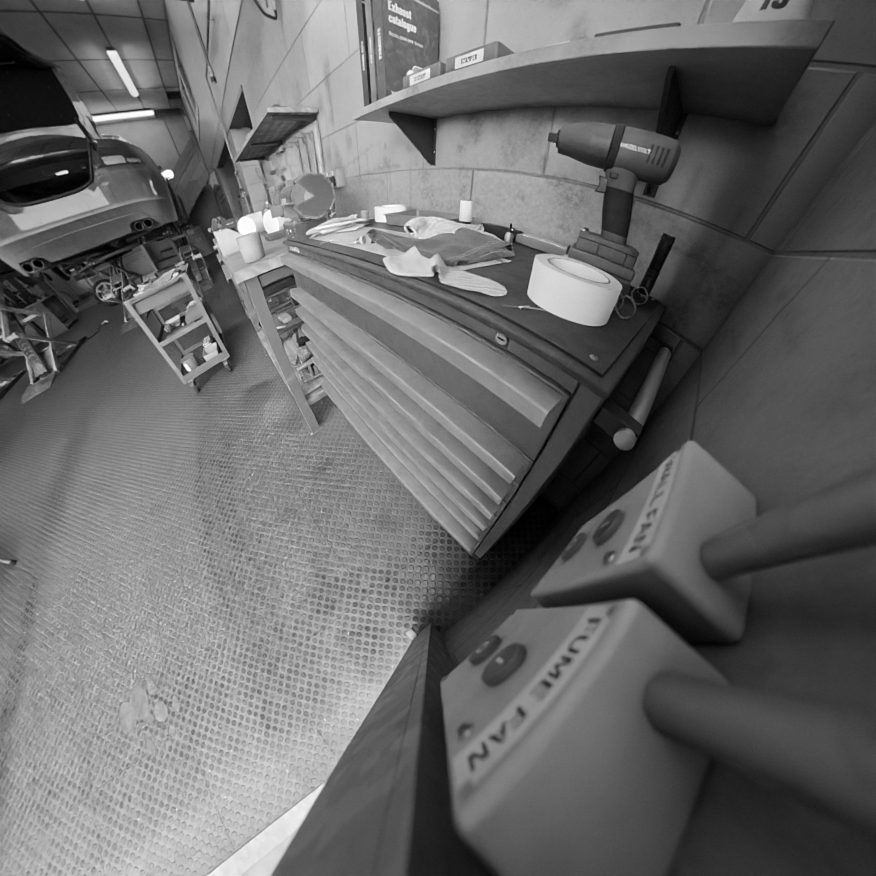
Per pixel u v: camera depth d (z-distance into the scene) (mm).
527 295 296
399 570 946
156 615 651
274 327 822
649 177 196
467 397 379
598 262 309
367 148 655
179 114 2733
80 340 2354
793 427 82
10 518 686
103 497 915
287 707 570
